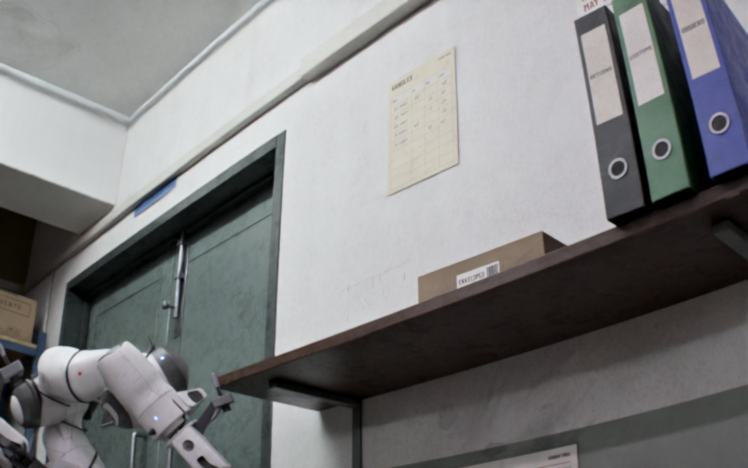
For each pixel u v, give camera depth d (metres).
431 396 1.512
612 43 1.055
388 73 1.932
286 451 1.785
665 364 1.167
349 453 1.630
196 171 2.556
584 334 1.298
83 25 2.674
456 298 1.163
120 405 1.385
